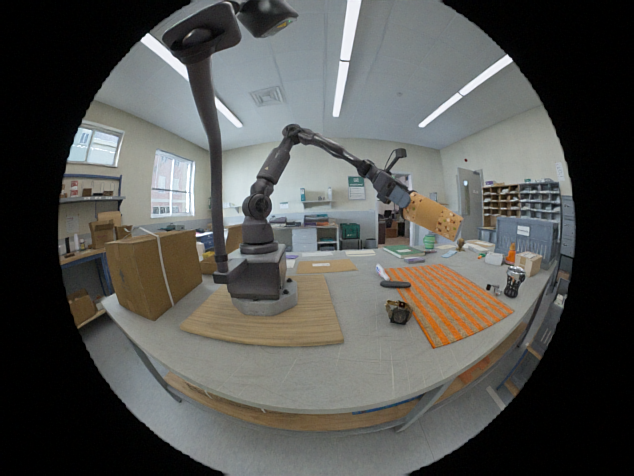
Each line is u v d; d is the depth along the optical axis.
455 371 0.156
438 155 3.940
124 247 0.260
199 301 0.497
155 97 1.006
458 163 3.204
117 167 1.019
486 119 1.507
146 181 1.812
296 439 0.332
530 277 0.264
